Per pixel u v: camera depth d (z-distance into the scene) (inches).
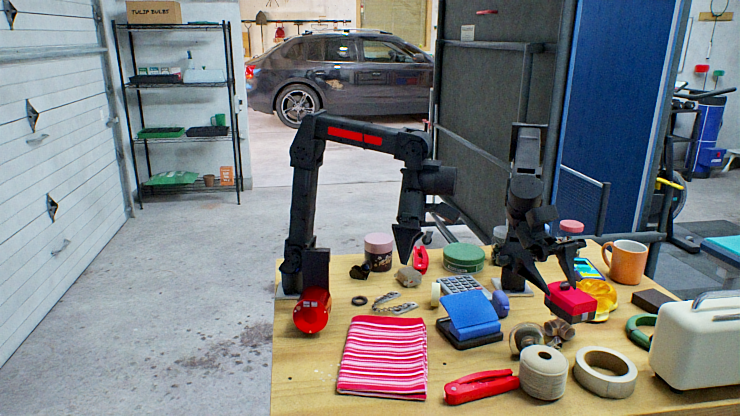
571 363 37.47
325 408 33.13
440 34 122.37
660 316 34.51
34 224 101.90
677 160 211.83
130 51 169.05
